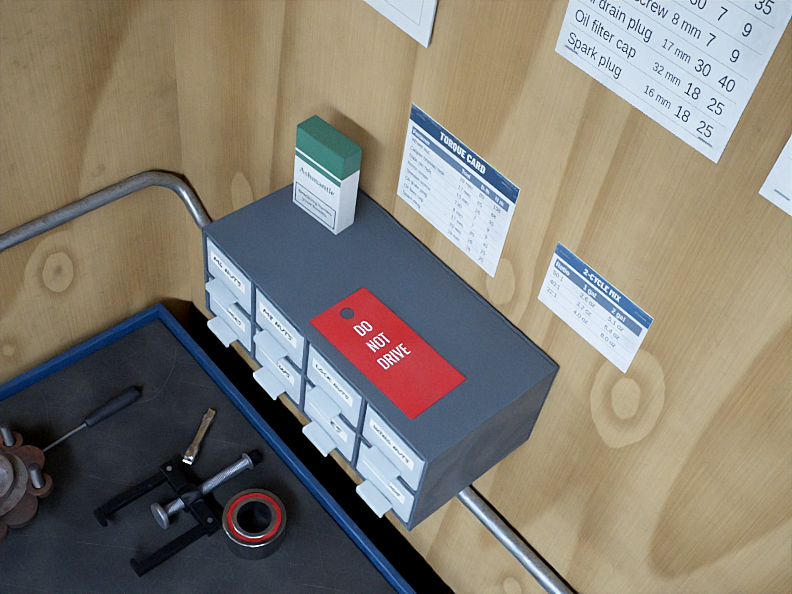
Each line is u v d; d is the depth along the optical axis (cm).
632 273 65.0
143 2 96.6
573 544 87.1
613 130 60.4
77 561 105.0
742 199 55.3
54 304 117.0
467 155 72.7
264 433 116.9
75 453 113.5
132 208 115.3
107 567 104.9
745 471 65.4
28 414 116.2
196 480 113.0
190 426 117.7
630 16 55.2
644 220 61.9
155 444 115.5
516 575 98.5
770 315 57.6
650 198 60.6
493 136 69.6
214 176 110.6
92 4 92.6
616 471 76.9
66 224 109.5
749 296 58.1
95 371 121.3
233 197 109.3
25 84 93.3
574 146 63.7
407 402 71.9
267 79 90.9
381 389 72.4
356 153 76.7
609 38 57.1
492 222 74.2
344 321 76.3
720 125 53.9
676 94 55.3
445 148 74.4
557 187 66.8
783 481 63.1
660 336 65.7
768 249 55.5
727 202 56.2
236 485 113.1
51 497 109.6
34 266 110.4
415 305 78.3
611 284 67.1
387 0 70.8
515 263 74.5
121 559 105.7
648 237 62.3
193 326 140.9
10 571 103.5
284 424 130.6
